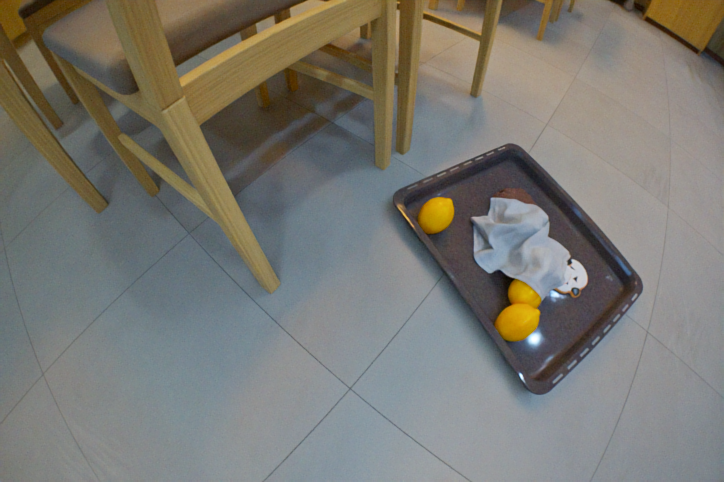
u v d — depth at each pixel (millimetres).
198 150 296
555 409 454
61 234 632
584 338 493
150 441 423
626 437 410
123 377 475
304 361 508
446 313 551
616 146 809
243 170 725
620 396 452
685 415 409
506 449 426
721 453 345
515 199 655
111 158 764
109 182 716
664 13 1590
